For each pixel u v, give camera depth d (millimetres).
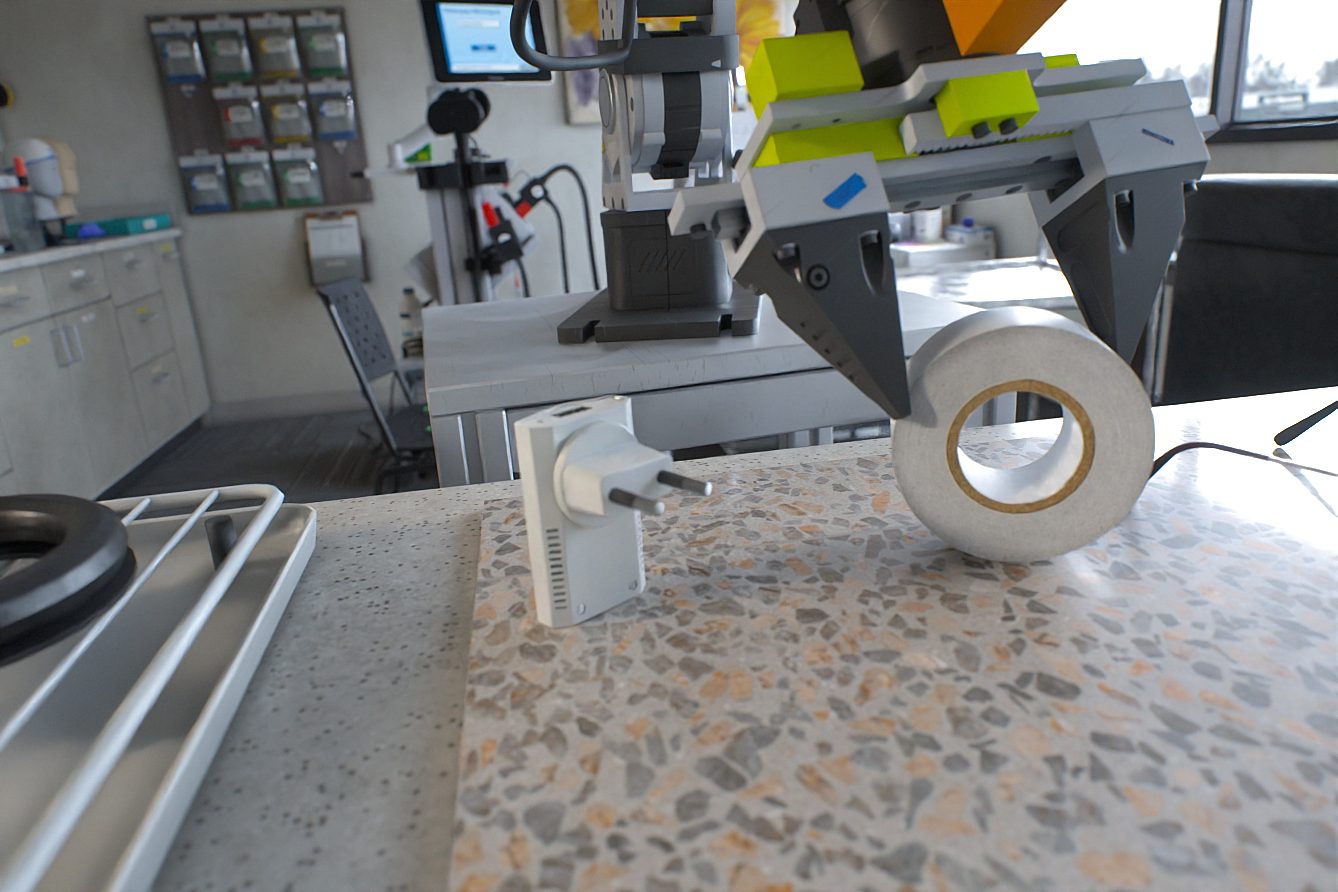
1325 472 283
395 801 221
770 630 280
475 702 253
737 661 264
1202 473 381
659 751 227
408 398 2529
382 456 3212
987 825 195
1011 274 2077
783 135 296
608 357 536
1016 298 1686
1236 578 292
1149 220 315
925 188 311
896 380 297
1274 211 1383
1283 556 304
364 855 204
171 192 4010
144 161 3960
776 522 361
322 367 4321
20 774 235
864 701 241
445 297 3092
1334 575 290
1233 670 243
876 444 458
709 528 360
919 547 330
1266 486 363
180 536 317
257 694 272
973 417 580
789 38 290
